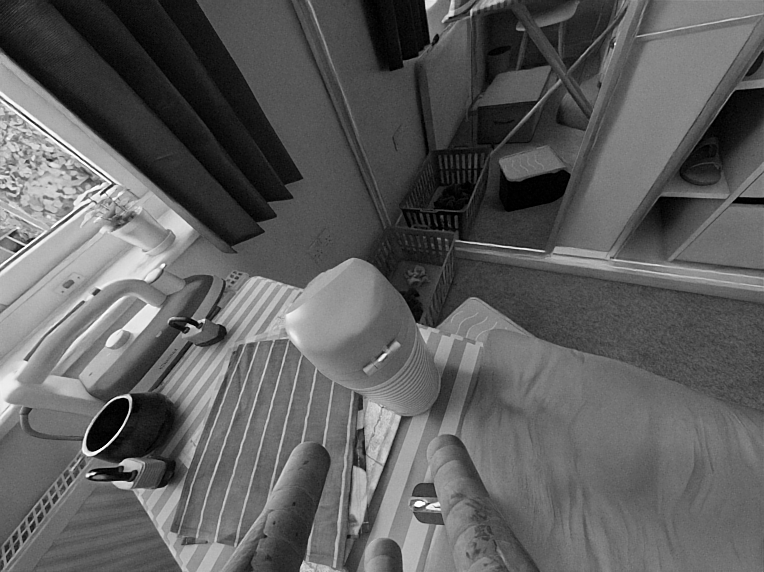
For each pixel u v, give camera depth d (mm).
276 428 281
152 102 464
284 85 786
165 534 260
